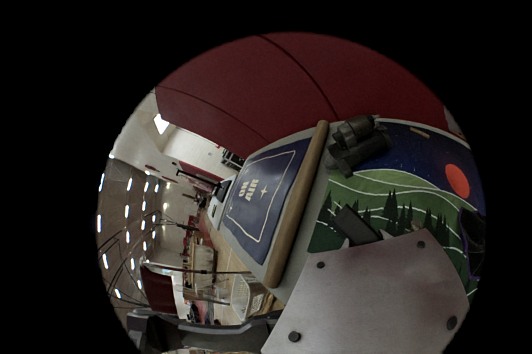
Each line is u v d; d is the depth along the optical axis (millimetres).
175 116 266
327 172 313
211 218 1269
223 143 821
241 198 668
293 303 59
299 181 308
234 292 1161
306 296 60
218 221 956
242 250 523
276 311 184
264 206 470
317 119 413
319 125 312
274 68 127
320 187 318
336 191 282
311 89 231
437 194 99
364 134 156
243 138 725
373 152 191
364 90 142
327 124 313
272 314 167
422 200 131
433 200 108
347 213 111
